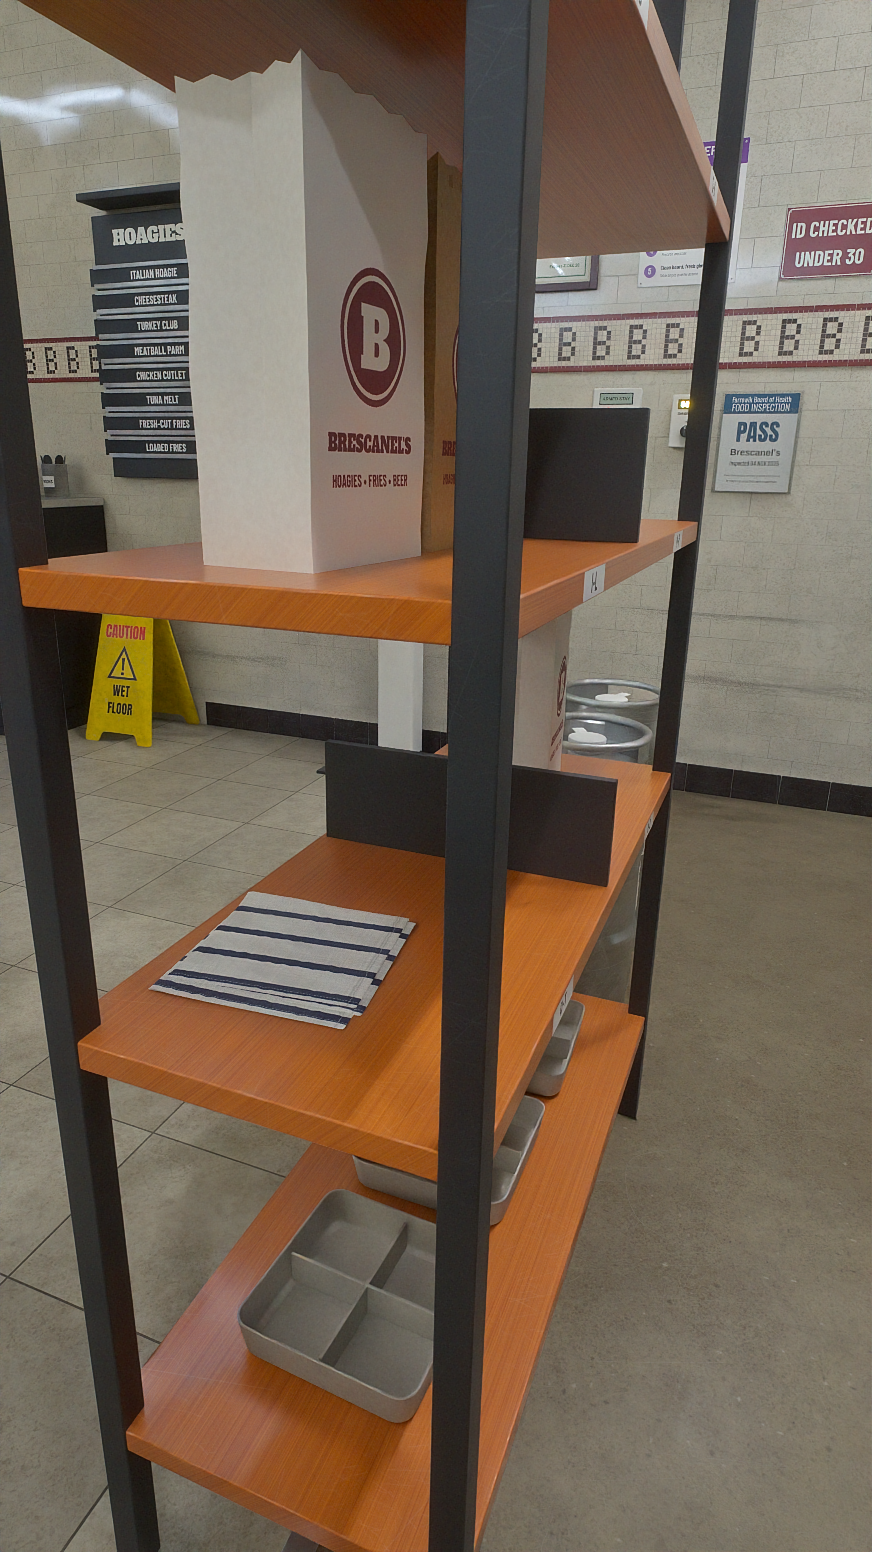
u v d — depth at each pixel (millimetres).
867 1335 1167
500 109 405
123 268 3308
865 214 2472
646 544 871
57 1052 714
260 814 2856
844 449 2653
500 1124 631
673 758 1344
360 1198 1054
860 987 1955
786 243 2558
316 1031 723
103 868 2461
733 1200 1379
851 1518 963
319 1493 791
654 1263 1268
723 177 1112
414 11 568
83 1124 728
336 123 533
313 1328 937
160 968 809
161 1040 709
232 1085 659
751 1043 1758
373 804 1061
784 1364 1128
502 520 459
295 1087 658
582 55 625
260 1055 693
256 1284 939
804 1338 1162
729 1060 1706
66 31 3177
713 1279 1244
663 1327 1174
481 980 544
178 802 2944
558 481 875
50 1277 1230
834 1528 954
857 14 2359
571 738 1676
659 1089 1623
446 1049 569
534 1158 1178
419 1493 793
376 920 891
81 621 3660
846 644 2802
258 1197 1370
